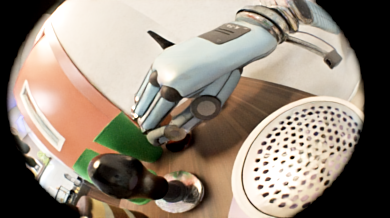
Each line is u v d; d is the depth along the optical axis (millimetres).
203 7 192
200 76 70
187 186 71
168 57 84
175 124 86
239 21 73
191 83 71
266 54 70
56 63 245
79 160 63
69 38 191
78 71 254
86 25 187
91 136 361
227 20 210
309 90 277
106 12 181
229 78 73
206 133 148
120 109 337
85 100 345
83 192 418
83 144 342
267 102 115
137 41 256
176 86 73
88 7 135
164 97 77
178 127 85
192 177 80
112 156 55
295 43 60
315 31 113
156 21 232
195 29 242
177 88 73
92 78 285
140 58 280
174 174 96
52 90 258
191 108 82
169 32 253
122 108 340
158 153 161
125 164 52
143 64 288
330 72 185
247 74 301
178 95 76
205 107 81
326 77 211
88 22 183
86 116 351
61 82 280
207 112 81
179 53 80
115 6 174
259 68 282
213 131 142
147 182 51
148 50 272
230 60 67
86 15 159
